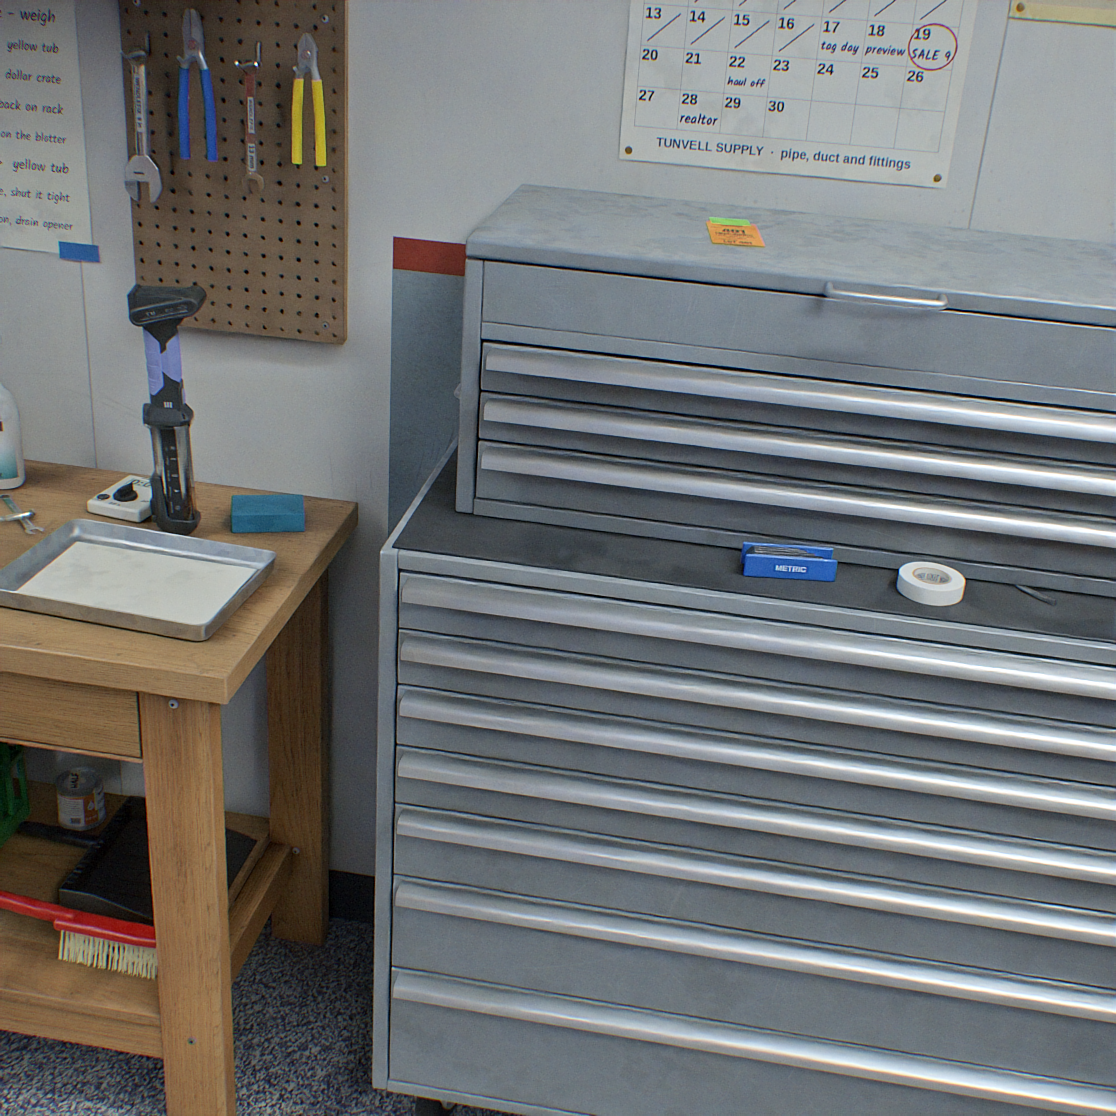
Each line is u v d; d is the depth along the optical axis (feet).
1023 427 5.076
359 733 7.648
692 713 5.436
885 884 5.603
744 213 5.920
